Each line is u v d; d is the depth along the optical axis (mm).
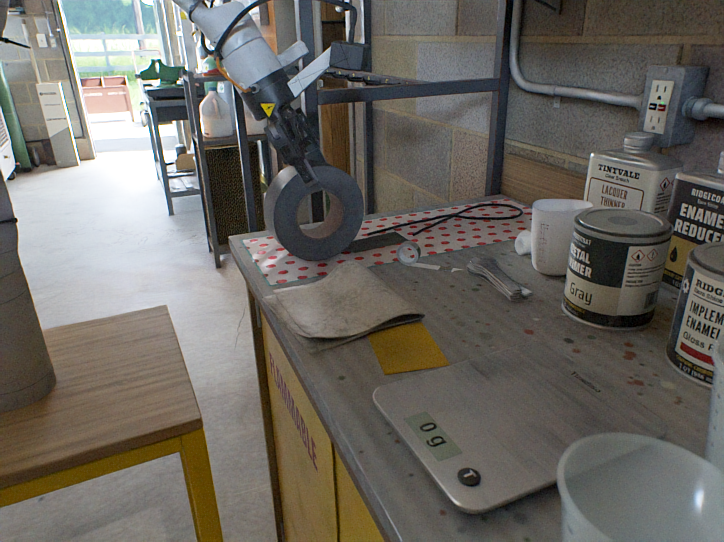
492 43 1184
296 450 952
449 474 437
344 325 681
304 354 635
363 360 621
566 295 703
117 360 788
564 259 788
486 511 408
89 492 1642
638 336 653
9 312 655
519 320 695
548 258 793
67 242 3609
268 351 1044
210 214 3017
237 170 3095
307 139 867
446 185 1462
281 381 966
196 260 3271
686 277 564
